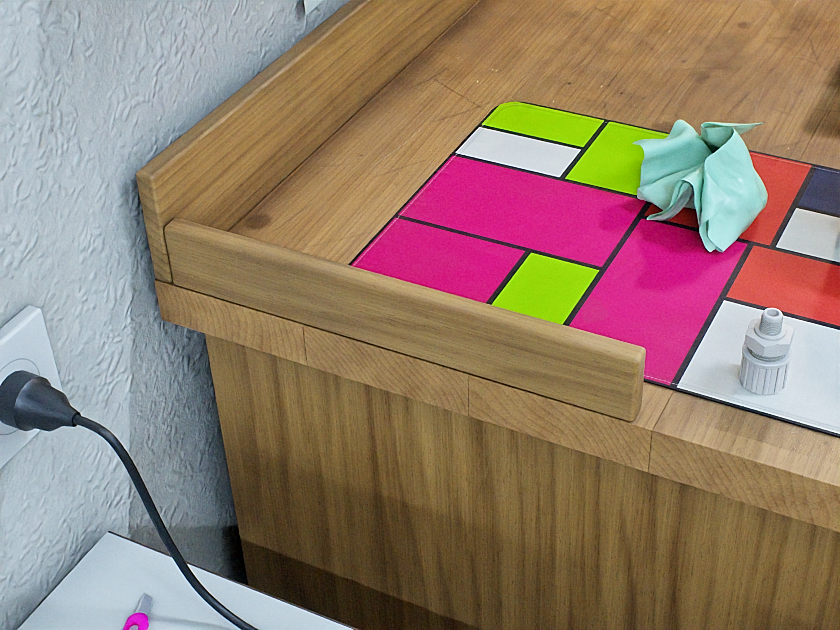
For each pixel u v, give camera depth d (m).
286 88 1.028
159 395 1.027
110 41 0.867
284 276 0.896
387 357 0.894
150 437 1.030
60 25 0.820
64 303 0.894
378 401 0.955
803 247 0.963
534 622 1.016
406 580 1.061
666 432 0.819
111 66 0.874
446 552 1.017
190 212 0.954
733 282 0.934
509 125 1.114
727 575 0.891
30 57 0.804
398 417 0.955
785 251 0.960
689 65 1.190
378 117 1.136
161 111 0.936
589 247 0.973
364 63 1.131
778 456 0.799
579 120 1.117
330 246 0.988
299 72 1.039
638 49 1.217
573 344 0.812
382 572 1.070
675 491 0.870
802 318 0.899
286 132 1.045
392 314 0.869
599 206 1.014
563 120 1.118
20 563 0.923
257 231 1.007
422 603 1.069
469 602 1.039
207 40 0.963
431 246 0.981
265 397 1.012
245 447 1.060
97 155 0.885
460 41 1.242
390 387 0.910
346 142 1.105
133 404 0.998
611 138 1.092
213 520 1.153
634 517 0.901
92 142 0.877
